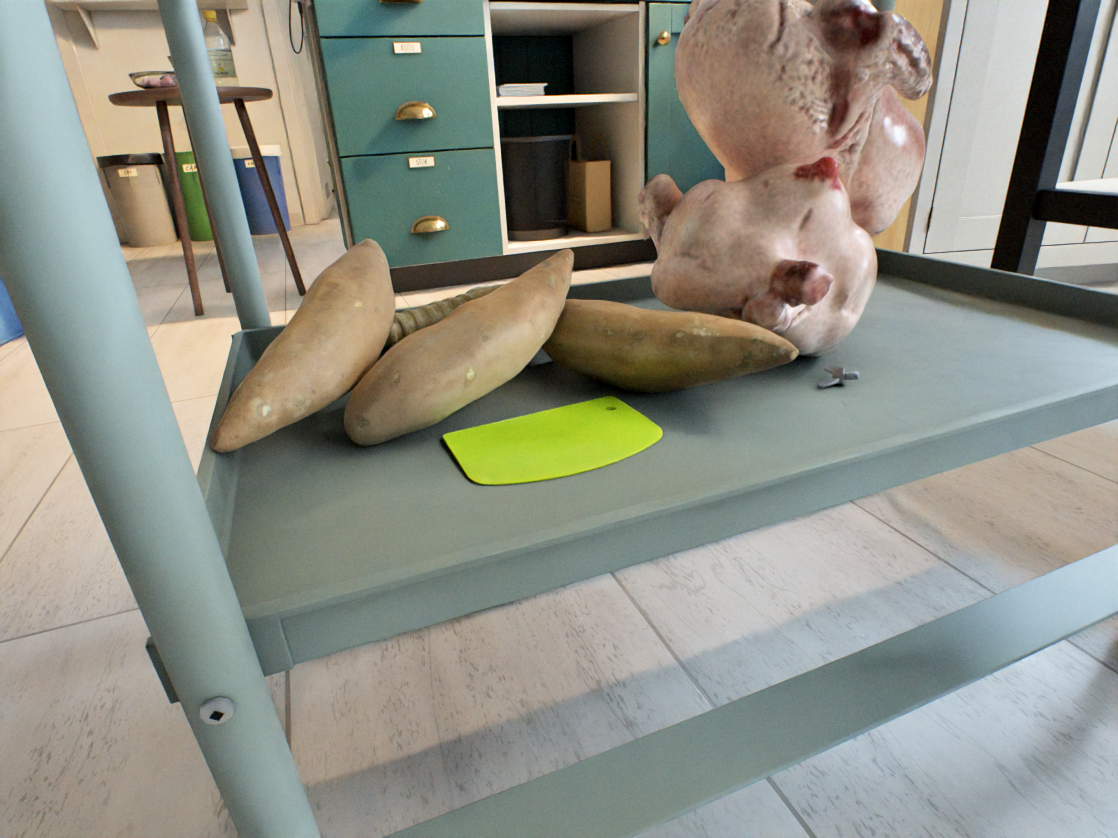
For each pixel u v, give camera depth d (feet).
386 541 0.952
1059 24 2.730
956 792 1.362
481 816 1.012
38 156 0.424
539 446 1.194
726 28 1.347
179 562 0.567
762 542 2.215
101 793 1.449
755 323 1.316
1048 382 1.380
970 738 1.479
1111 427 2.868
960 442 1.059
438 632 1.888
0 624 1.994
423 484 1.102
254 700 0.665
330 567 0.900
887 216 1.569
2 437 3.348
